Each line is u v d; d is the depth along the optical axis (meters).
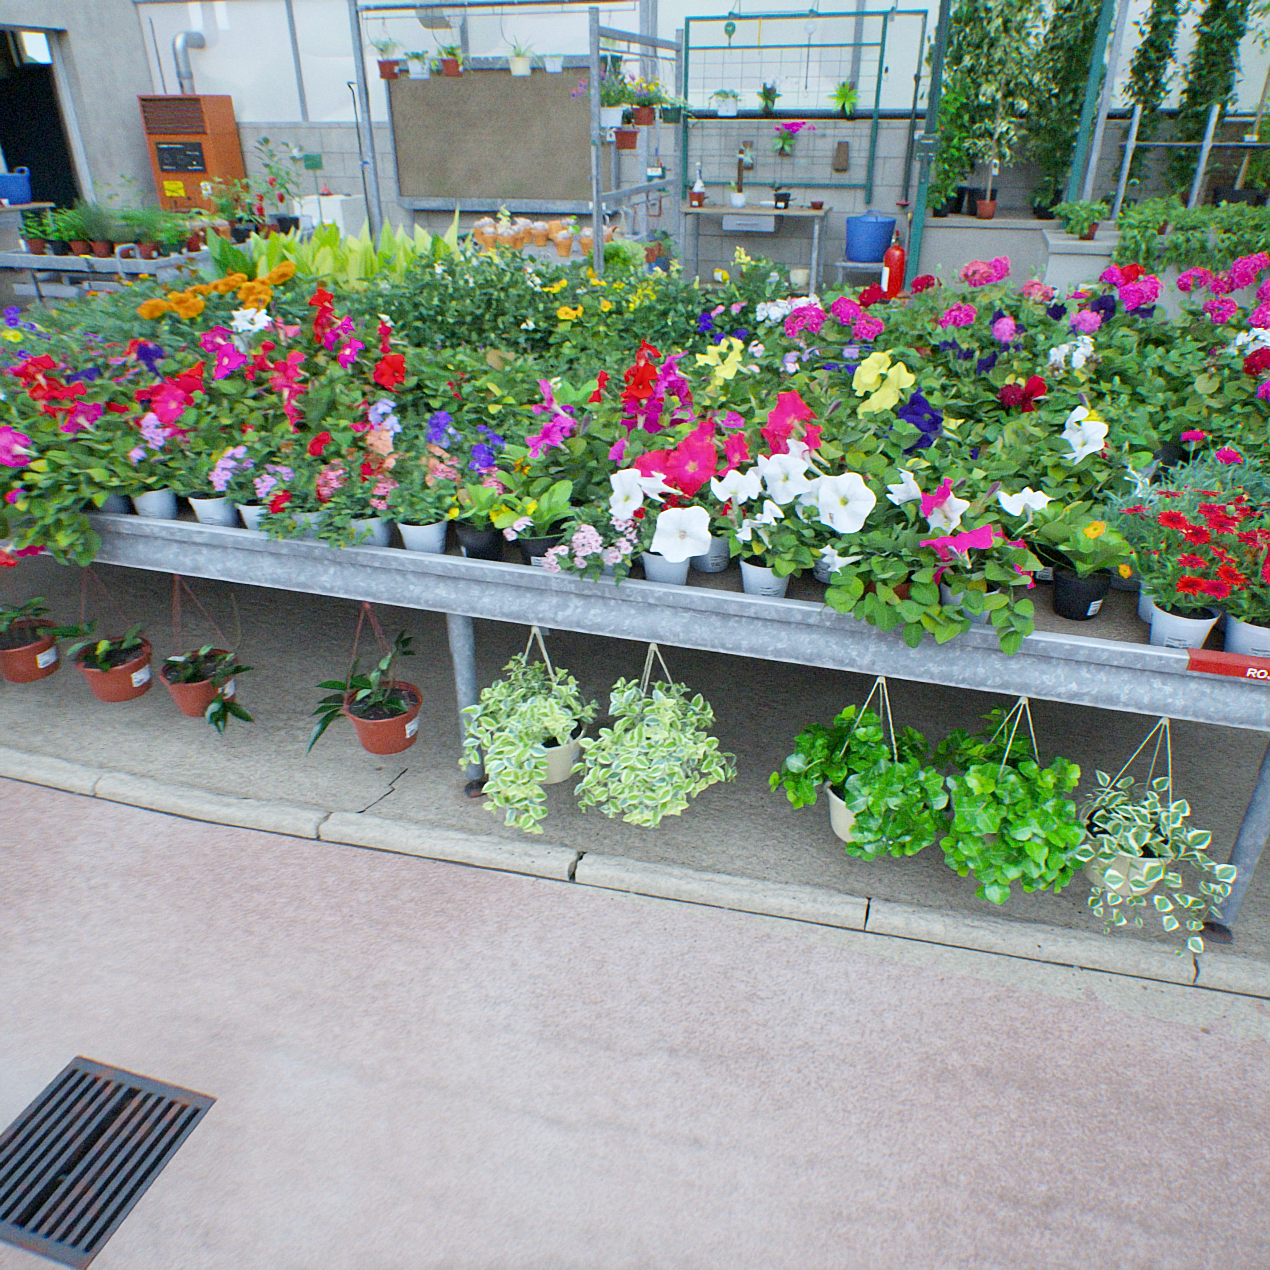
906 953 1.964
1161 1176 1.554
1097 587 1.836
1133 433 2.368
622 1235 1.474
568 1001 1.865
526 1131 1.629
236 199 6.572
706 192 8.129
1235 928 2.019
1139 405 2.450
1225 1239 1.466
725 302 3.270
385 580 2.147
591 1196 1.528
